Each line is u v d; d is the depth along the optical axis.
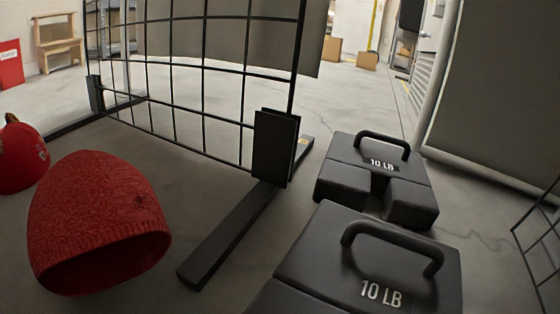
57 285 0.147
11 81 0.858
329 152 0.402
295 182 0.399
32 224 0.147
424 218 0.297
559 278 0.188
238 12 0.459
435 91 0.433
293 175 0.417
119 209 0.189
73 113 0.559
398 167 0.382
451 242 0.292
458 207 0.371
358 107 0.851
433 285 0.180
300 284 0.185
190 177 0.376
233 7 0.460
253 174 0.361
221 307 0.197
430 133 0.512
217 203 0.332
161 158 0.412
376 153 0.419
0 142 0.207
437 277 0.188
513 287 0.201
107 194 0.198
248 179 0.392
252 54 0.488
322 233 0.240
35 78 1.078
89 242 0.146
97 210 0.175
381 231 0.198
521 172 0.420
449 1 0.338
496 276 0.225
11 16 0.815
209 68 0.317
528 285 0.197
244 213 0.294
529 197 0.420
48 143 0.395
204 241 0.246
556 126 0.326
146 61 0.364
